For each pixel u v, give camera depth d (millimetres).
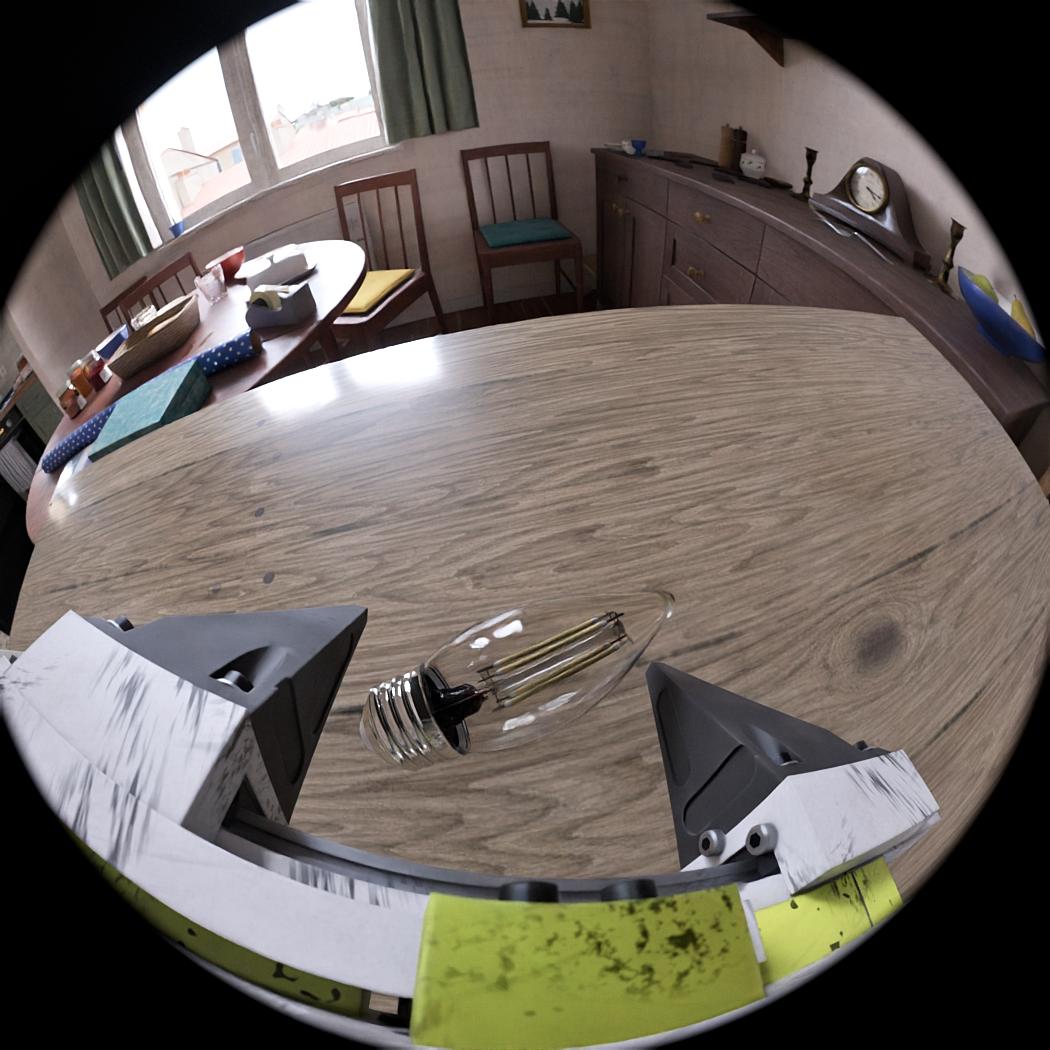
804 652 142
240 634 66
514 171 1479
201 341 663
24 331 710
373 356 294
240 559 197
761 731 71
